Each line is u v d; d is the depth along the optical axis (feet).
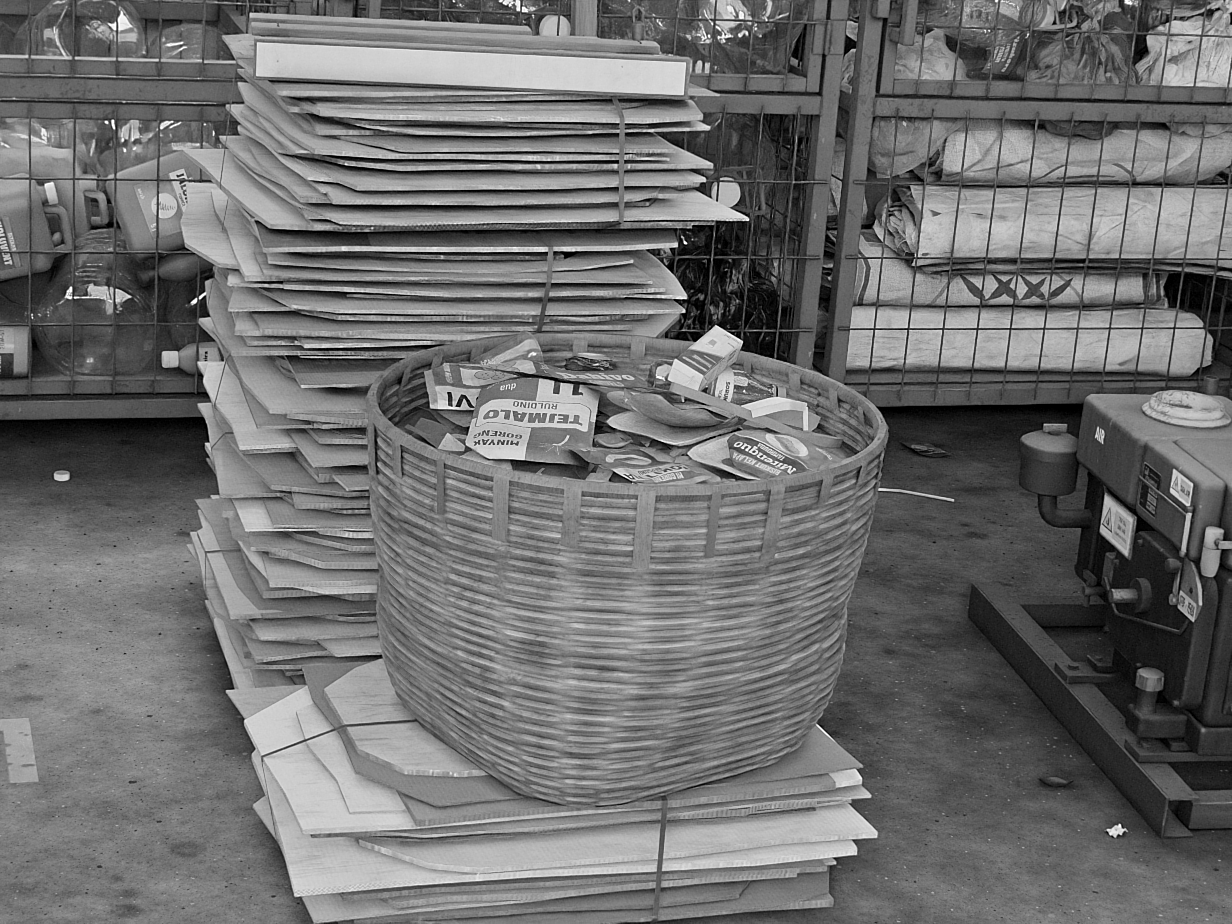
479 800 10.994
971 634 15.125
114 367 16.140
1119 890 12.037
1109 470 13.518
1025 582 16.072
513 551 10.365
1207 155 18.448
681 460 10.969
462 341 12.130
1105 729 13.316
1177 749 12.966
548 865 11.153
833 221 18.420
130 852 11.664
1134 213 18.147
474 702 10.805
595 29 16.113
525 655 10.575
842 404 11.894
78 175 16.952
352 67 12.072
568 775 10.736
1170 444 12.986
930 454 18.510
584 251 12.808
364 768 11.194
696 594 10.457
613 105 12.517
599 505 10.237
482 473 10.304
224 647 13.775
